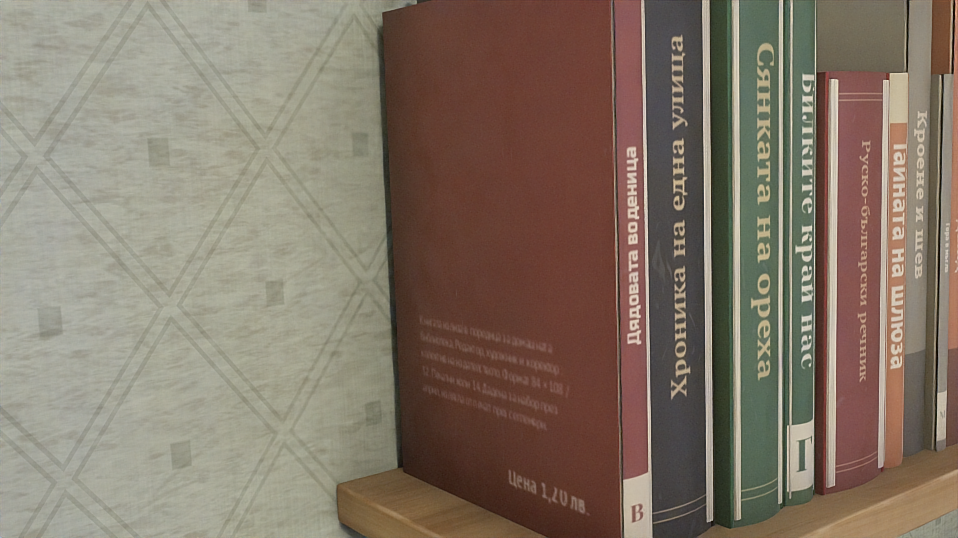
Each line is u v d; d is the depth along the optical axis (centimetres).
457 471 41.2
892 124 41.3
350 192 43.1
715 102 35.6
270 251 41.1
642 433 33.6
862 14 43.6
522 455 37.6
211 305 39.8
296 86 41.2
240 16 39.6
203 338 39.7
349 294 43.5
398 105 42.0
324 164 42.3
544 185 35.0
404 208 42.5
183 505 39.7
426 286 41.7
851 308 39.8
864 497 39.7
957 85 43.7
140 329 38.1
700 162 35.1
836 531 37.3
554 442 36.0
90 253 36.8
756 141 35.8
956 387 45.6
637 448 33.5
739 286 36.1
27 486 36.1
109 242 37.2
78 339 36.8
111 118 36.9
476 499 40.3
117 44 36.8
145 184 37.8
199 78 38.8
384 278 44.5
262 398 41.4
